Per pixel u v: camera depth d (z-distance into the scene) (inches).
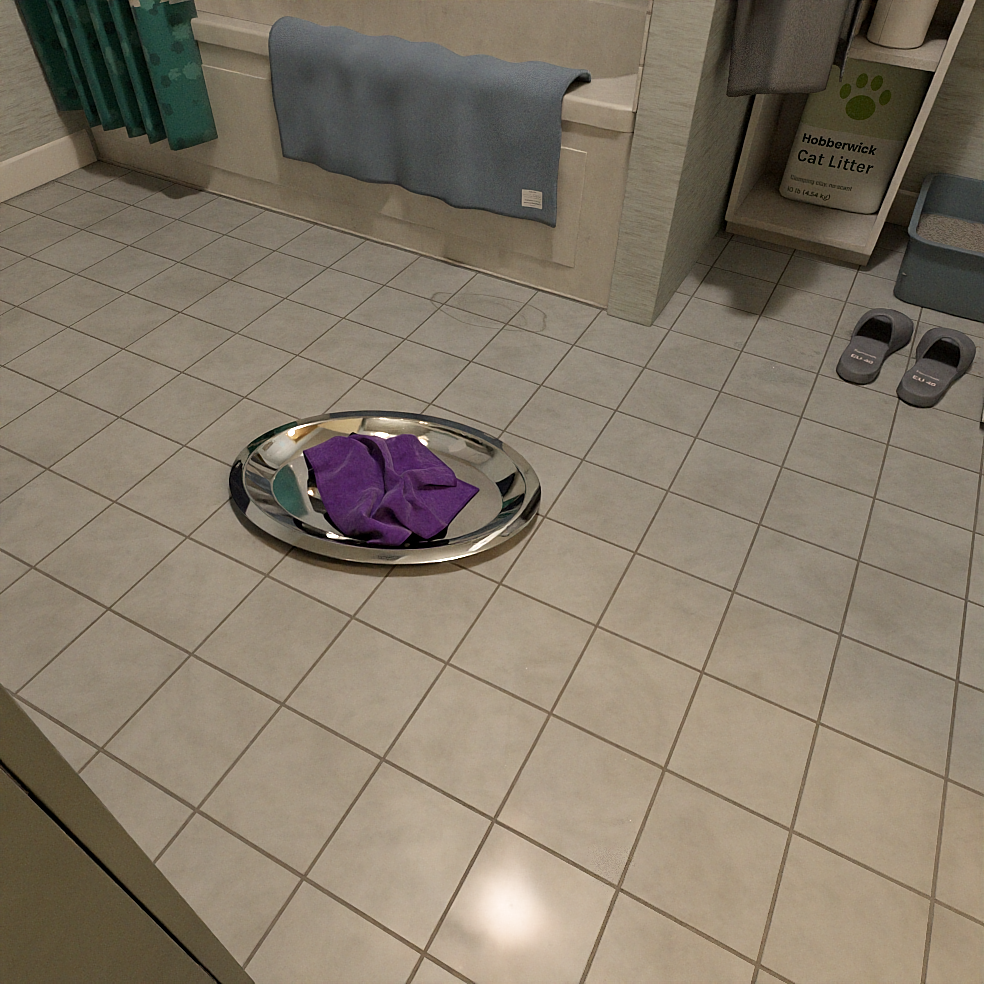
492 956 30.29
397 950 30.35
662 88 50.19
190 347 58.58
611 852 33.20
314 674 38.96
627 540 45.90
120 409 53.21
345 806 34.29
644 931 31.06
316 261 68.25
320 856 32.77
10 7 69.52
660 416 54.22
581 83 56.37
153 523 45.87
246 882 31.96
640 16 72.11
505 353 59.11
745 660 40.21
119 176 79.50
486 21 79.88
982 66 65.67
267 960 29.99
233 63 66.41
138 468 49.14
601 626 41.49
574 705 38.11
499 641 40.64
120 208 74.45
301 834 33.39
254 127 69.59
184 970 20.68
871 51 58.70
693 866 32.88
